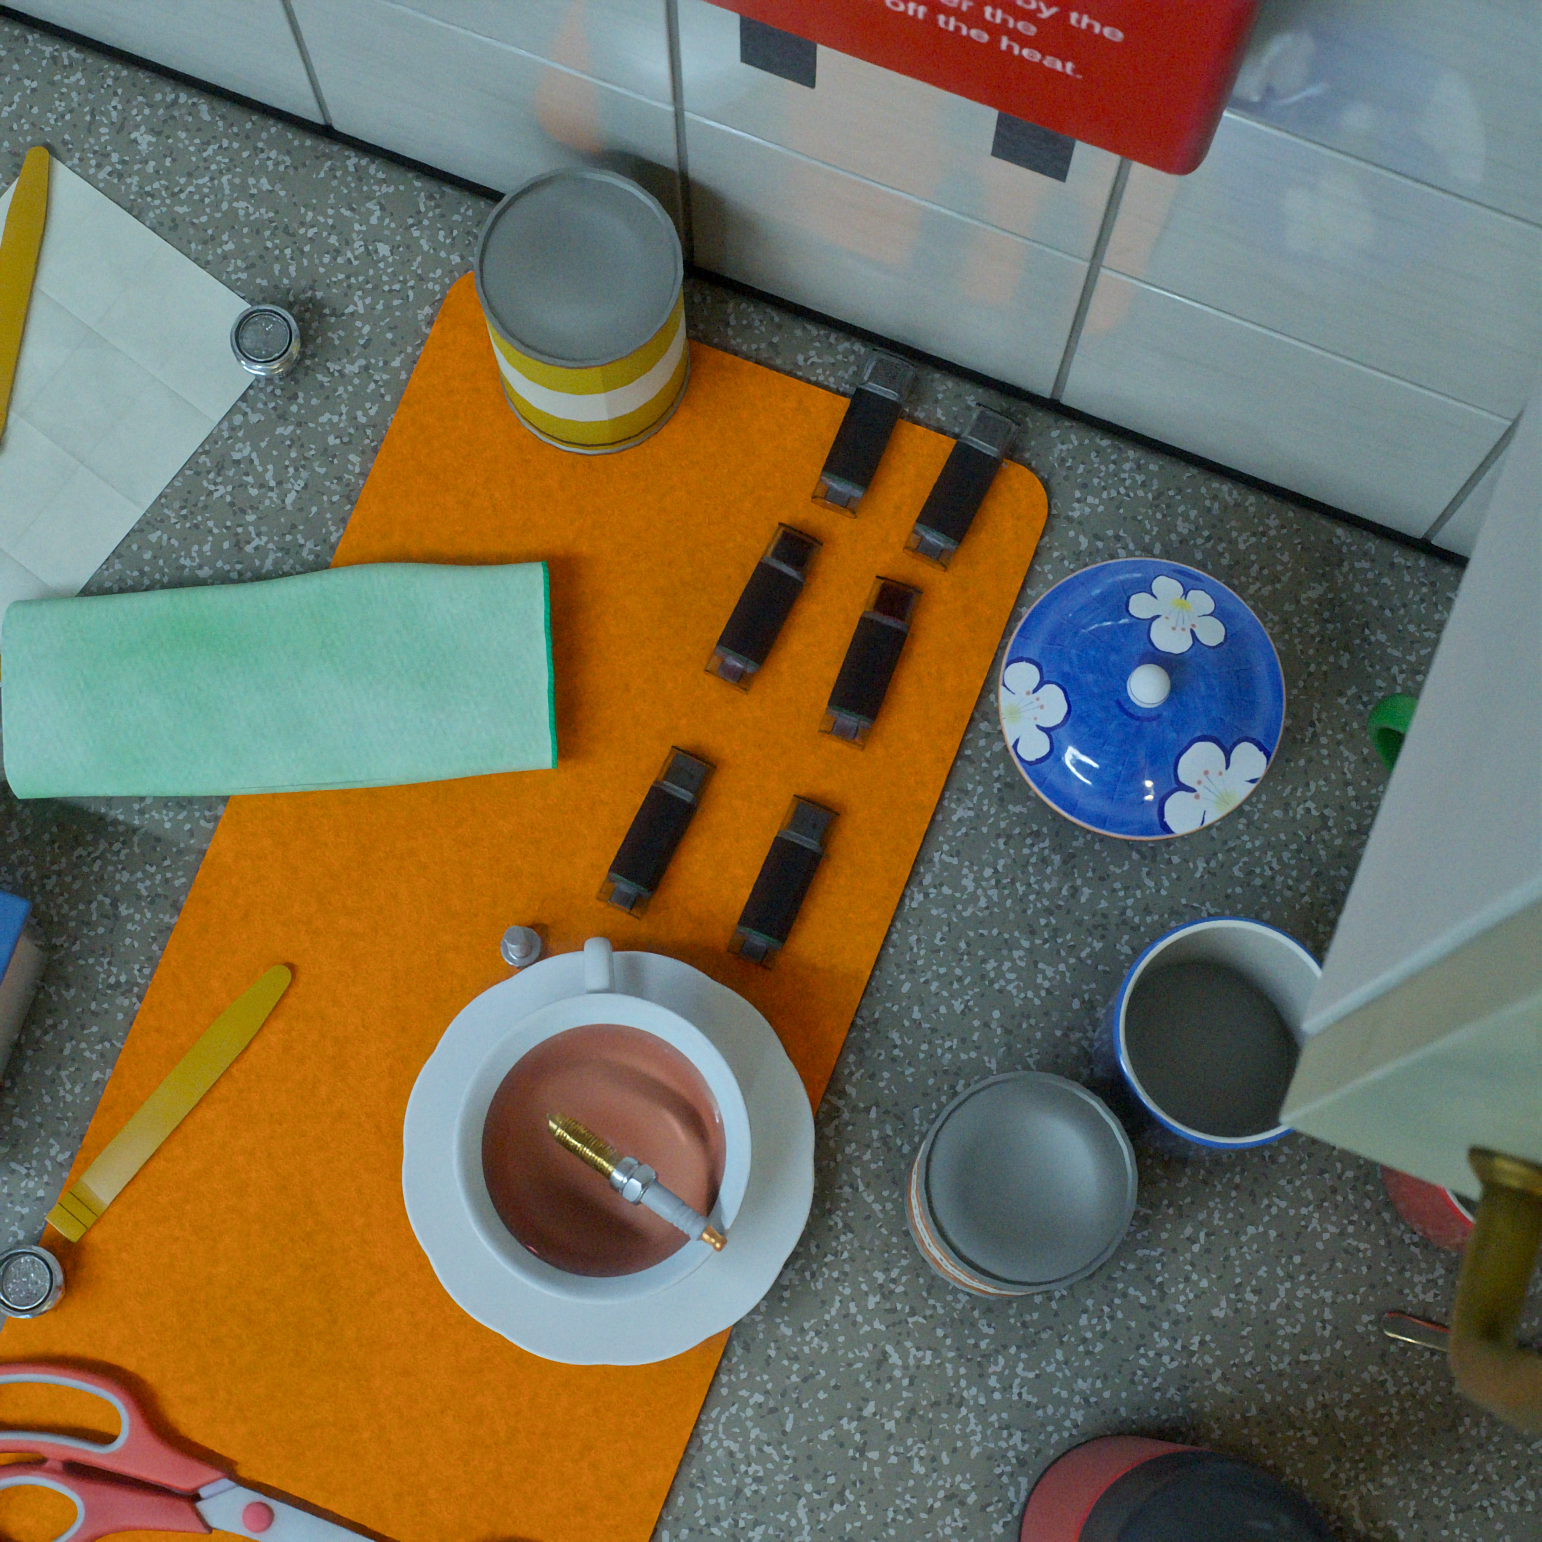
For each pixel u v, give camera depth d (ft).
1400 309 3.239
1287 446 3.761
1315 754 3.860
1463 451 3.553
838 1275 3.742
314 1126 3.762
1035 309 3.648
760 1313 3.734
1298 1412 3.711
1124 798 3.625
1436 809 1.762
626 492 3.909
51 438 3.934
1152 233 3.301
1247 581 3.901
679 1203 3.529
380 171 4.002
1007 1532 3.686
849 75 3.210
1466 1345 1.665
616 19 3.303
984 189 3.361
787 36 2.983
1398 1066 1.602
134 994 3.806
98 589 3.900
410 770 3.794
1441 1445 3.704
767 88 3.325
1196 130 2.698
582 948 3.802
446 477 3.913
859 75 3.200
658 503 3.906
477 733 3.793
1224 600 3.678
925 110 3.220
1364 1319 3.732
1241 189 3.108
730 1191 3.558
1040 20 2.603
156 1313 3.721
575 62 3.463
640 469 3.914
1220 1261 3.745
